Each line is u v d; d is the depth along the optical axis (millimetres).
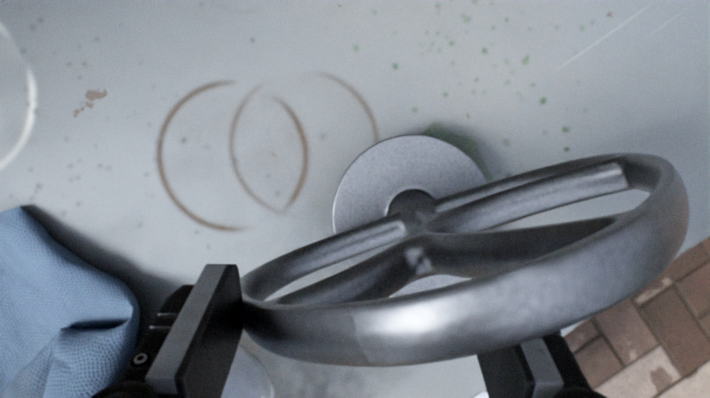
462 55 231
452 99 232
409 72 231
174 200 231
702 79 236
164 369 80
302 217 234
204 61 228
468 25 230
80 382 197
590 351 1127
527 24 231
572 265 70
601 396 76
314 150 232
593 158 164
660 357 1136
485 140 234
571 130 235
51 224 230
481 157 235
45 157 228
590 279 70
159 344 91
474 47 231
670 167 105
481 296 70
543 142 235
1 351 232
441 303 71
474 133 234
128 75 227
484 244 101
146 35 226
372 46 230
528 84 233
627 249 73
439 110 233
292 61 229
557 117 235
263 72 229
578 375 86
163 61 227
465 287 70
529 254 92
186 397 81
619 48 233
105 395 74
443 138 234
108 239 232
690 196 240
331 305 84
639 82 235
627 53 234
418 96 232
